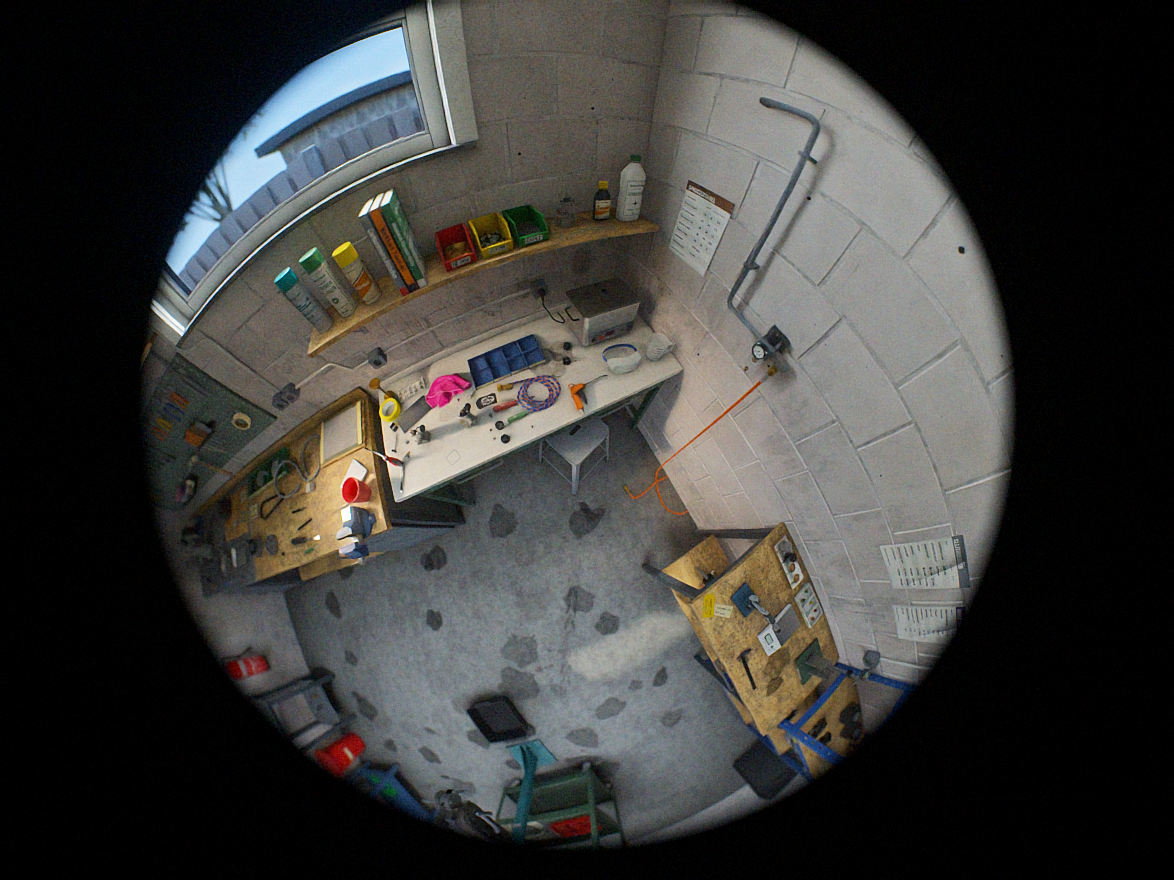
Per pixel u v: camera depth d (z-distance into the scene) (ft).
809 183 0.992
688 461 4.757
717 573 4.017
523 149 1.726
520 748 2.698
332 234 1.429
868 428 1.371
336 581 4.216
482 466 3.392
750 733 2.525
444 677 3.562
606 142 1.917
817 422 1.918
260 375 1.815
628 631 4.351
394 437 3.112
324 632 3.420
